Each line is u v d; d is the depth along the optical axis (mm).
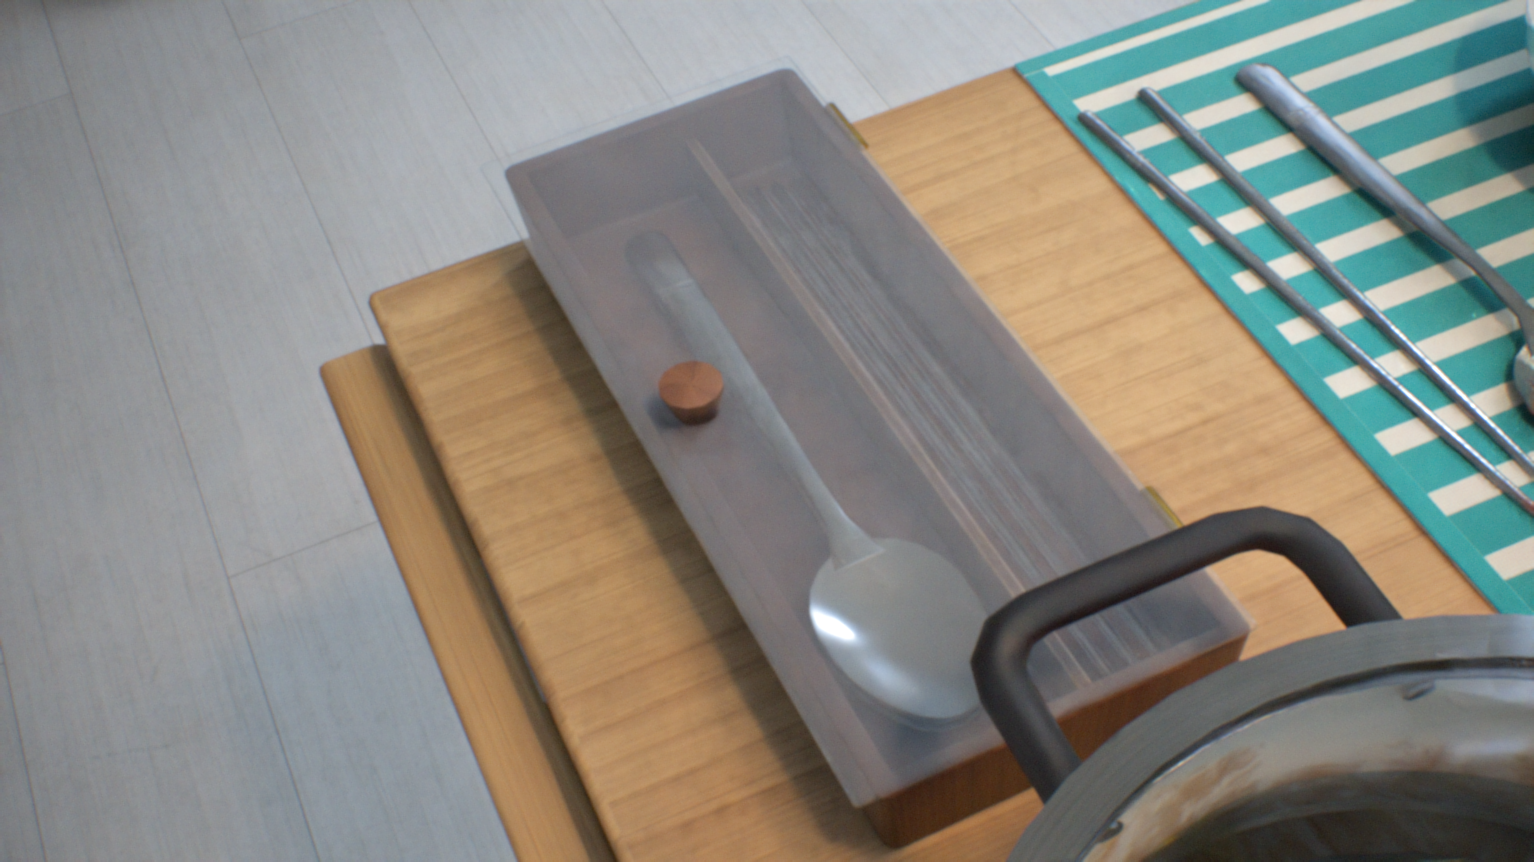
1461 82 535
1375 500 442
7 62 1768
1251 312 483
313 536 1343
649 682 428
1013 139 540
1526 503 433
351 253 1541
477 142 1620
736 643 433
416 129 1640
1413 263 490
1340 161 512
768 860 395
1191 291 493
